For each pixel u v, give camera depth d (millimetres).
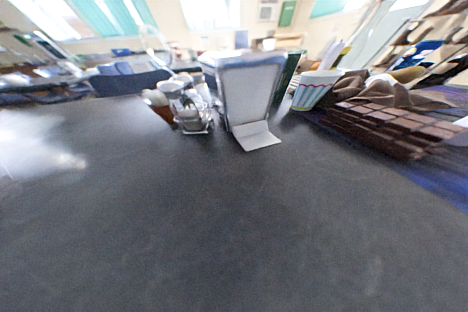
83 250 102
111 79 508
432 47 291
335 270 83
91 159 193
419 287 75
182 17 2475
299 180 138
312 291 77
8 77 912
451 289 73
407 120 146
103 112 353
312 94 222
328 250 91
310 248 92
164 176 156
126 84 536
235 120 190
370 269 82
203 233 105
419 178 128
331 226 102
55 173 174
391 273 80
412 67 303
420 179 127
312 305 73
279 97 300
